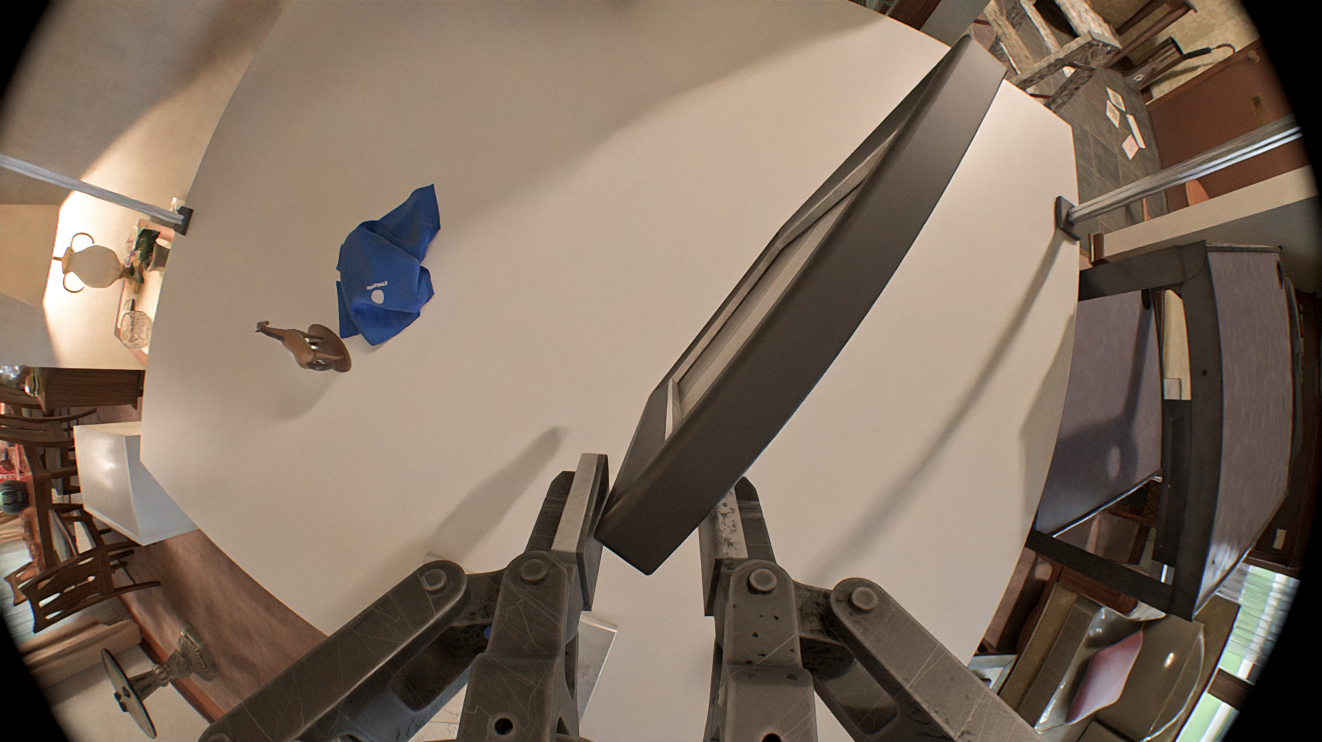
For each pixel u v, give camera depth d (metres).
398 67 0.484
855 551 0.424
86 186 0.258
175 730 0.976
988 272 0.431
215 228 0.492
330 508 0.455
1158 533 0.297
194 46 0.765
